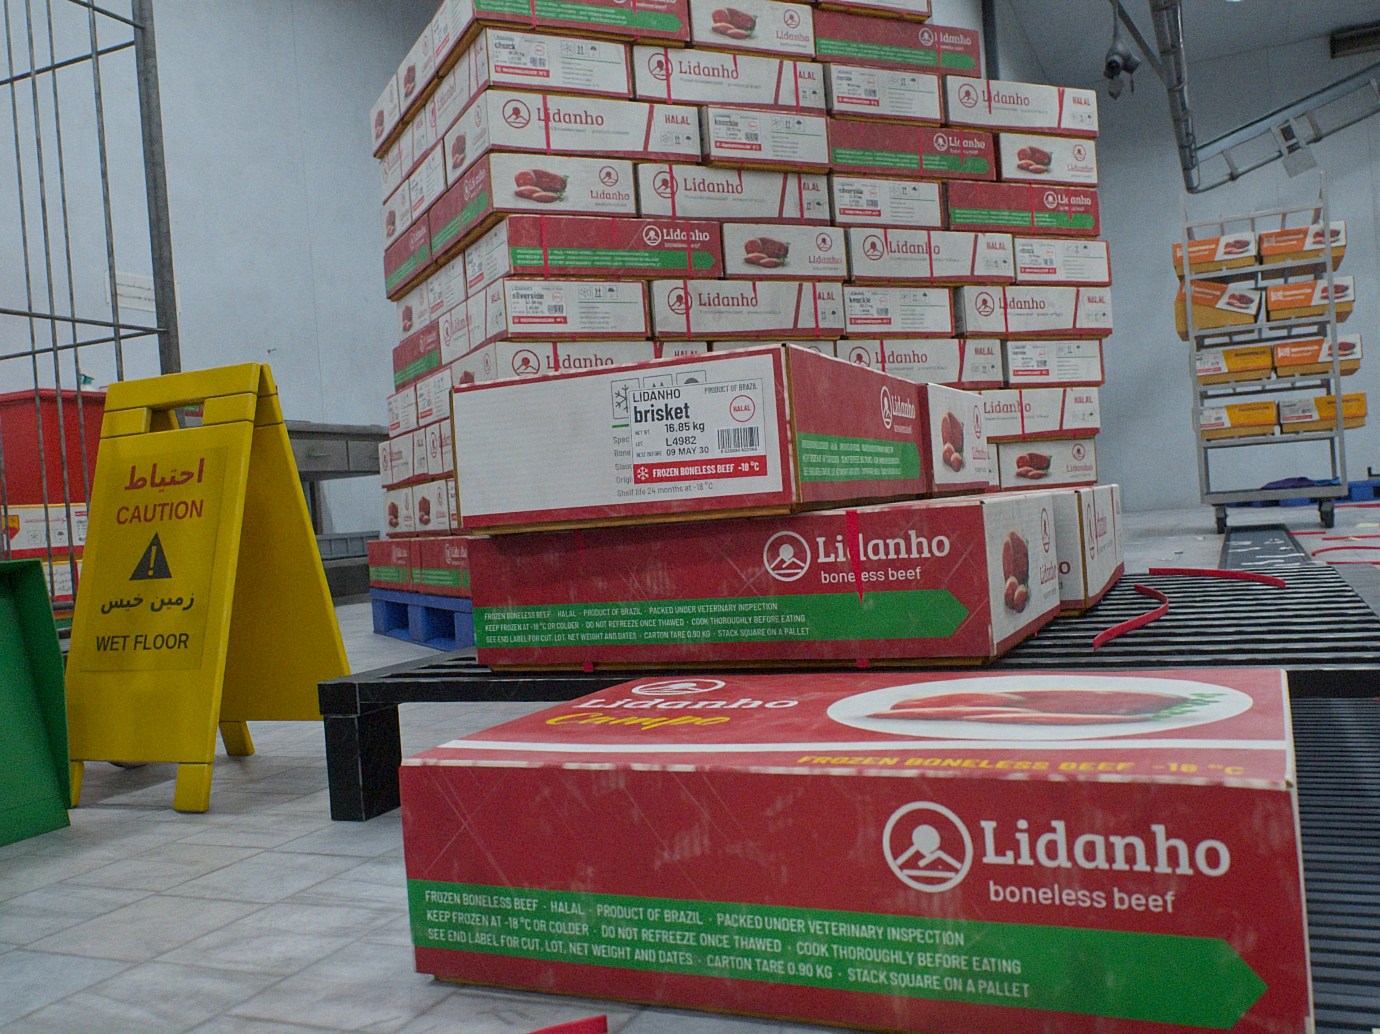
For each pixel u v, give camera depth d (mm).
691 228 3330
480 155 3190
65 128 5303
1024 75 10041
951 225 3746
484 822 883
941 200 3746
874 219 3633
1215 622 1397
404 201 3908
